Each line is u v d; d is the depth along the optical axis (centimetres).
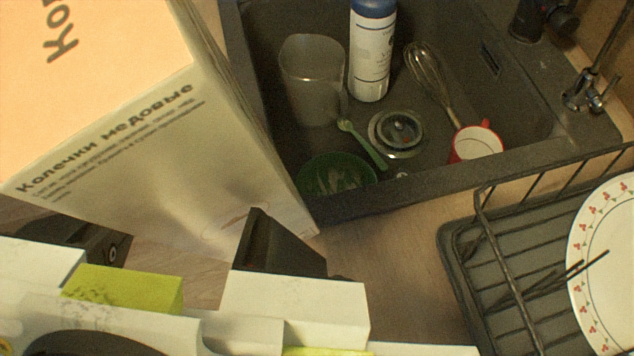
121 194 12.7
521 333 44.3
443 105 84.9
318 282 13.8
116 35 9.8
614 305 38.7
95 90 9.5
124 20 9.9
